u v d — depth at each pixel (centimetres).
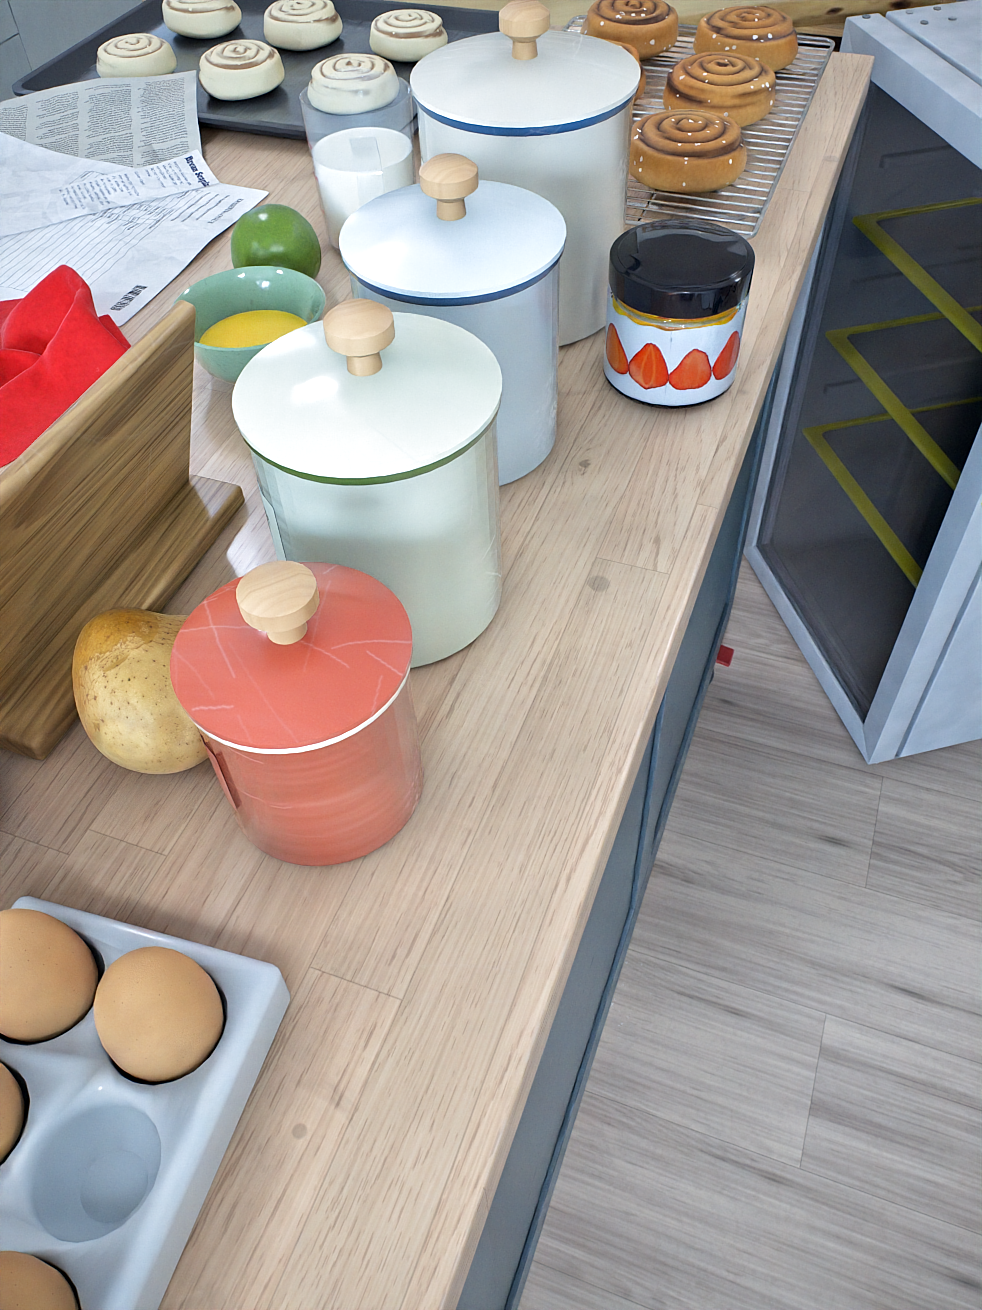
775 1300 112.2
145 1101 37.1
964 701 147.2
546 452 63.5
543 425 61.6
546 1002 42.1
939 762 156.0
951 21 119.1
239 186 88.9
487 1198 39.0
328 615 41.6
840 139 91.0
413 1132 39.0
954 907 140.9
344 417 44.5
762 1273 113.9
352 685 39.8
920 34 117.0
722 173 79.9
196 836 47.6
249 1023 38.9
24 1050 38.4
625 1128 124.0
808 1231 116.3
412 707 44.4
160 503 59.3
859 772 155.4
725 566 130.7
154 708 45.8
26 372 69.7
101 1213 37.0
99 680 46.6
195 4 107.5
